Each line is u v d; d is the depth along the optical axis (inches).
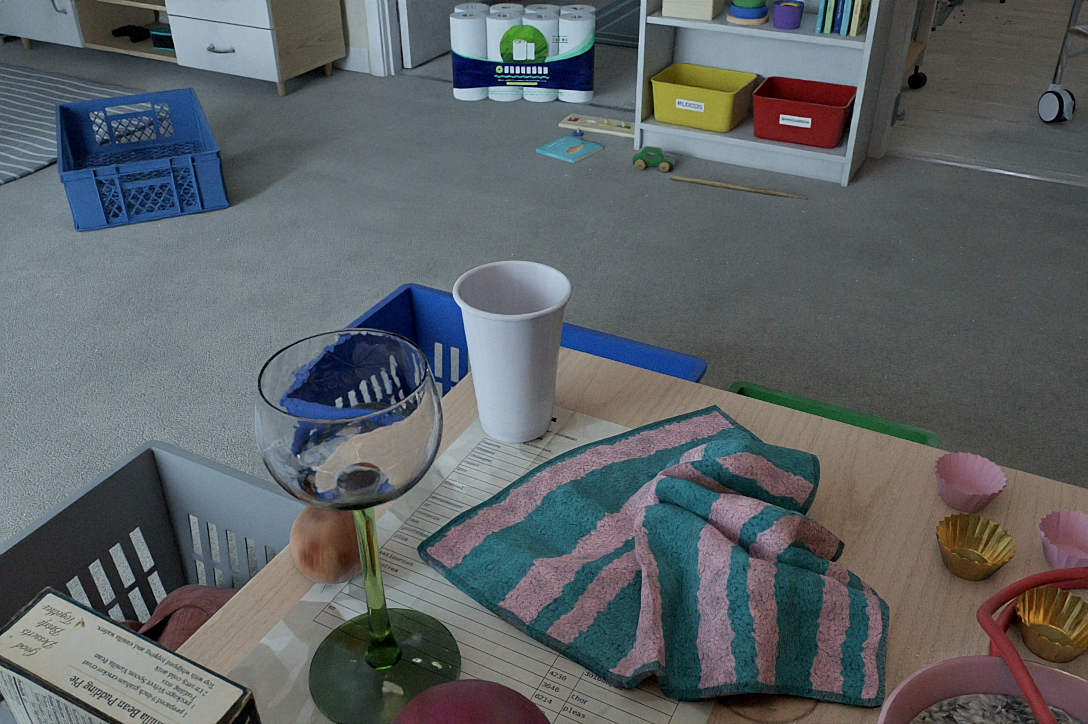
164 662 14.09
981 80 144.71
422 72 149.26
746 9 109.05
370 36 144.84
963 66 150.63
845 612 17.93
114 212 106.74
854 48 113.39
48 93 140.74
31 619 14.93
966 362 80.98
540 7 137.80
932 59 153.83
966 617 19.34
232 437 72.88
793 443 24.03
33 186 112.88
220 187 105.80
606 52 157.91
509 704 14.38
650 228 102.76
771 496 20.60
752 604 17.40
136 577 55.30
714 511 19.35
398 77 147.19
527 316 21.51
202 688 13.70
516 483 22.50
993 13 177.95
